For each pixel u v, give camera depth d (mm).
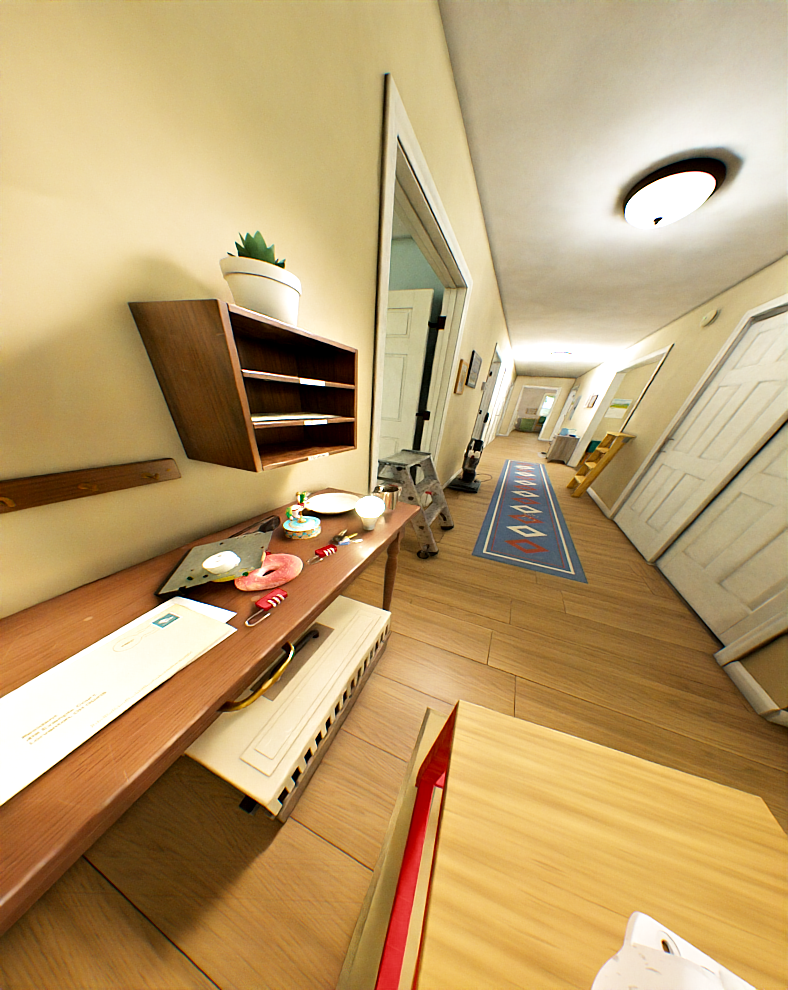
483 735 361
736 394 1464
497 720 379
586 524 2217
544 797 308
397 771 654
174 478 442
